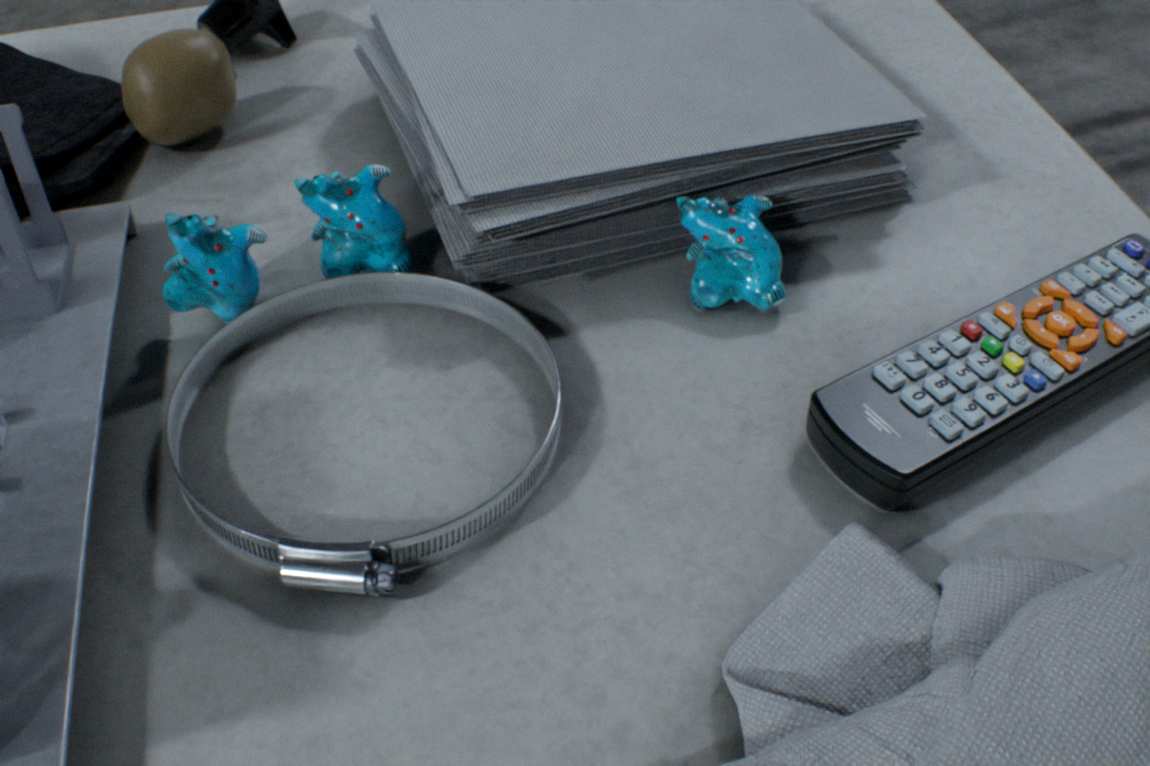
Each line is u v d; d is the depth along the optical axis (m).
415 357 0.387
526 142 0.406
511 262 0.405
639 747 0.282
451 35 0.467
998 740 0.221
